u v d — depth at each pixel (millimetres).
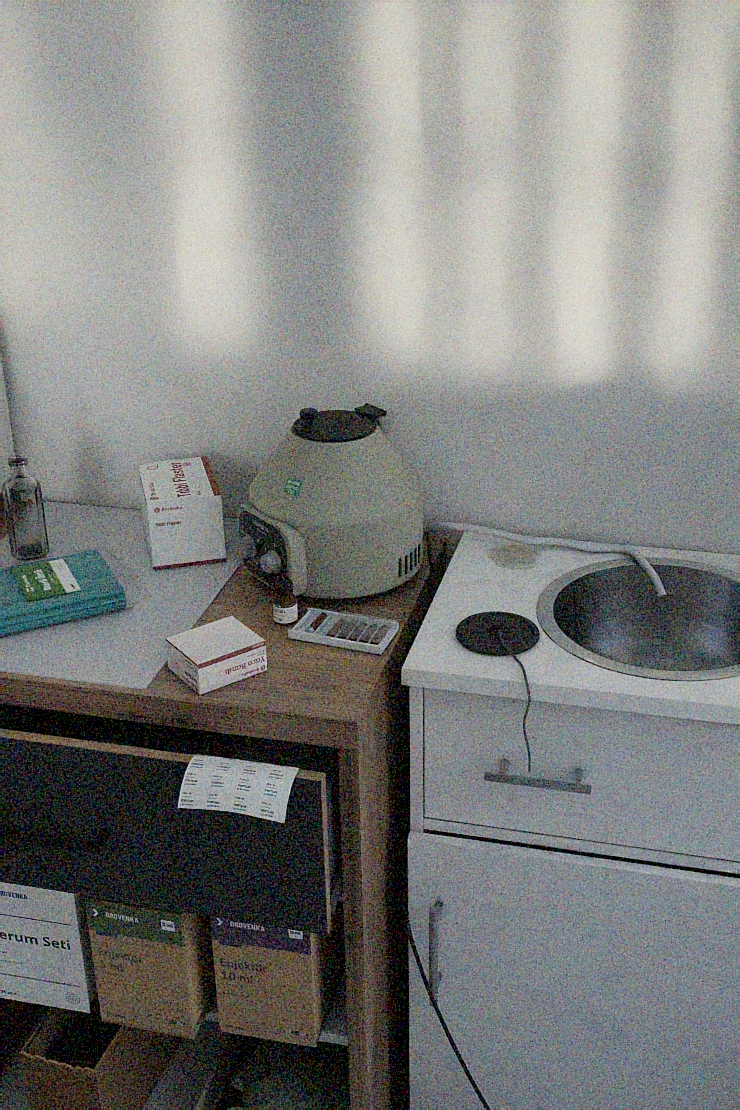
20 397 2222
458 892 1881
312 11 1844
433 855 1864
